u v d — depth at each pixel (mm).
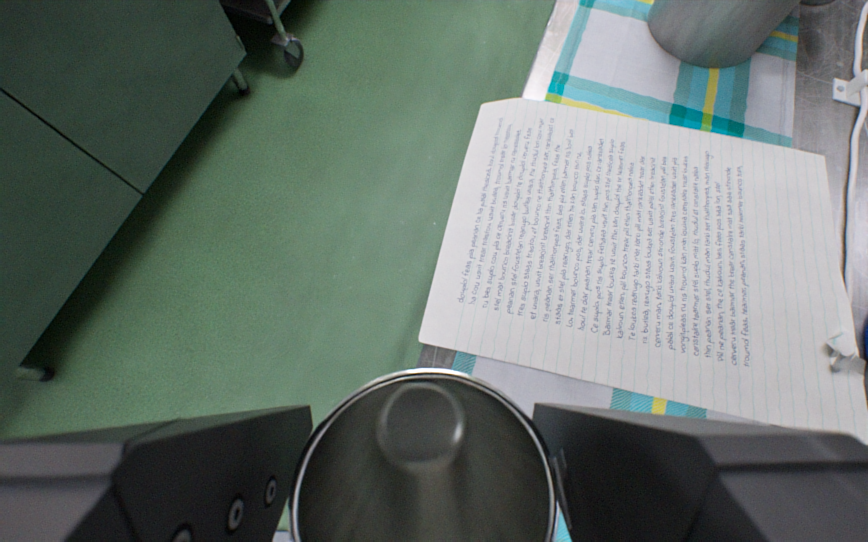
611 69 331
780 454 56
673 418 83
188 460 68
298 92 1458
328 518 133
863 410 235
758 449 57
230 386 1095
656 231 279
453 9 1622
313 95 1454
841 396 240
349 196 1310
